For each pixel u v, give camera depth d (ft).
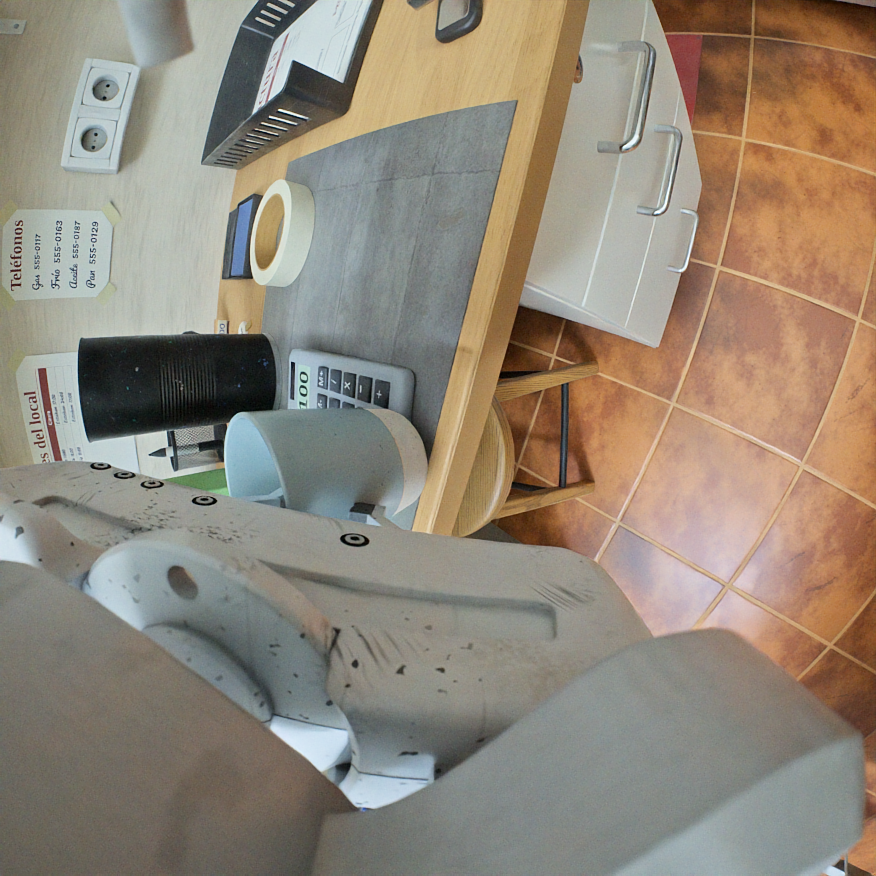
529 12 0.397
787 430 1.803
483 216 0.558
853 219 1.197
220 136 1.264
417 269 0.681
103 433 0.805
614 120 0.725
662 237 1.403
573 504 3.065
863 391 1.384
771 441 1.892
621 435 2.696
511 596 0.257
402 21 0.594
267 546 0.269
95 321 1.300
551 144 0.508
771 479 1.908
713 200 1.867
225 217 1.564
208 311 1.739
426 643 0.188
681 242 1.744
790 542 1.813
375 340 0.797
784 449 1.829
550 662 0.179
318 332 0.968
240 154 1.175
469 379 0.643
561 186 0.690
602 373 2.741
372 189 0.742
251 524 0.301
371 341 0.807
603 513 2.877
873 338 1.282
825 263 1.427
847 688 1.344
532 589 0.271
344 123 0.799
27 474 0.228
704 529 2.283
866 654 1.283
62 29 0.481
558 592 0.269
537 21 0.395
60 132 0.766
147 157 1.126
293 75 0.617
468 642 0.194
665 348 2.357
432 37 0.549
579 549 3.063
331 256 0.885
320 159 0.885
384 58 0.658
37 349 1.114
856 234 1.212
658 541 2.551
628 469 2.686
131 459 1.698
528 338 3.158
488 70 0.488
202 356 0.974
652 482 2.555
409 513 0.795
